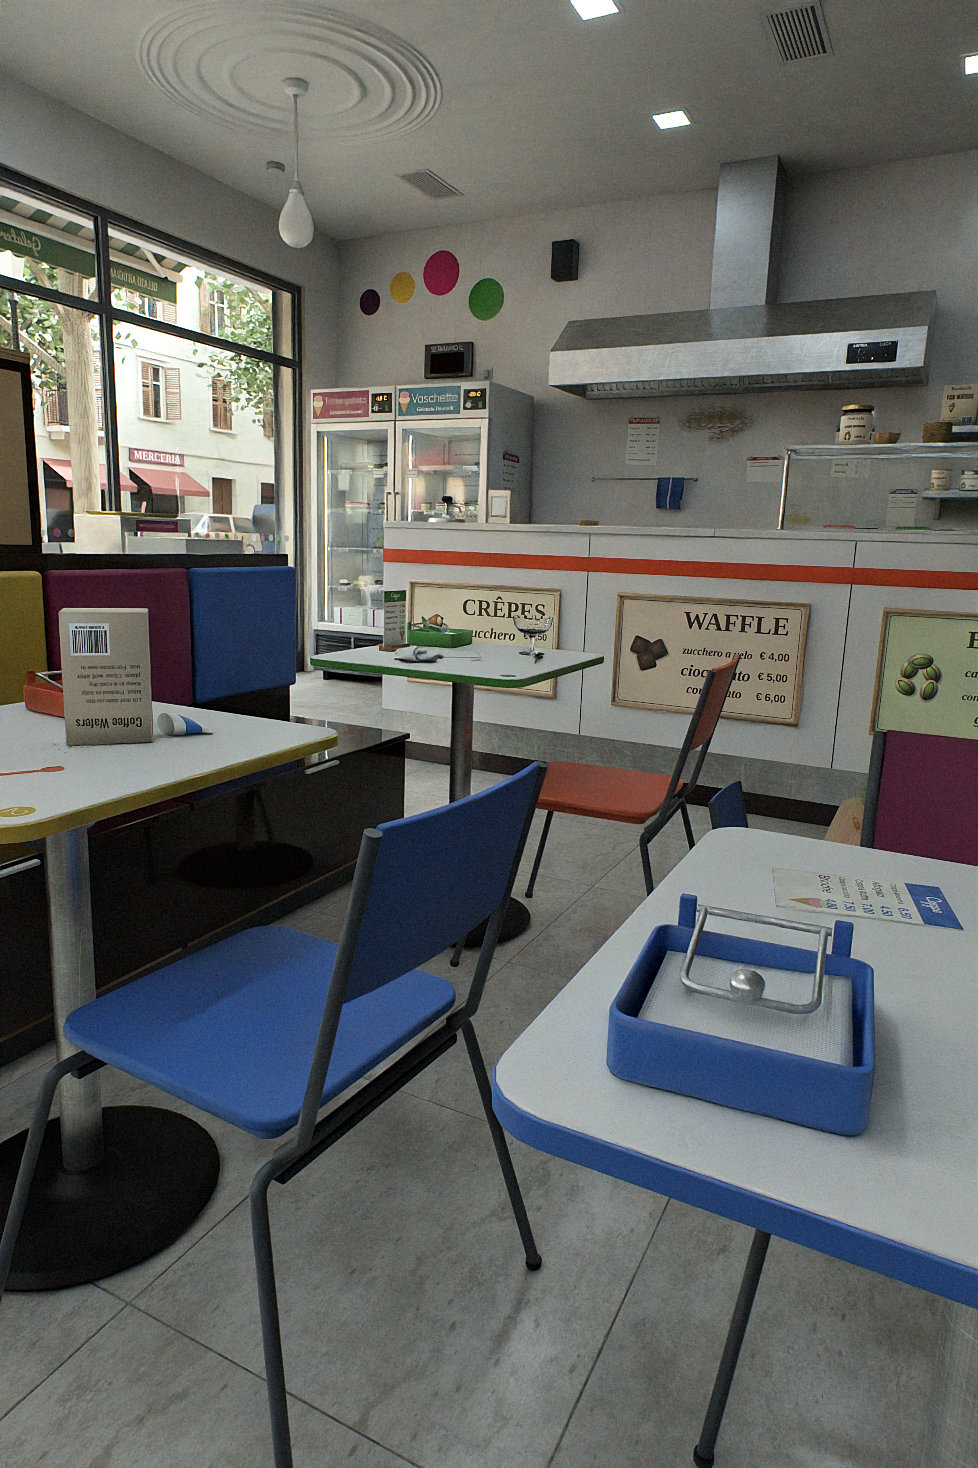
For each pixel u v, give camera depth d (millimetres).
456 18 3819
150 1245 1350
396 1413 1124
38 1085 1751
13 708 1548
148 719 1324
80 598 2303
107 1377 1160
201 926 2214
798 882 858
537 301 6134
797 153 5014
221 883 2259
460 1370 1184
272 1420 931
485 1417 1123
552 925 2547
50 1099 1127
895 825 1370
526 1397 1150
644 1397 1156
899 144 4869
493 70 4229
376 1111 1704
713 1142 485
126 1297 1280
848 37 3872
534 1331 1245
